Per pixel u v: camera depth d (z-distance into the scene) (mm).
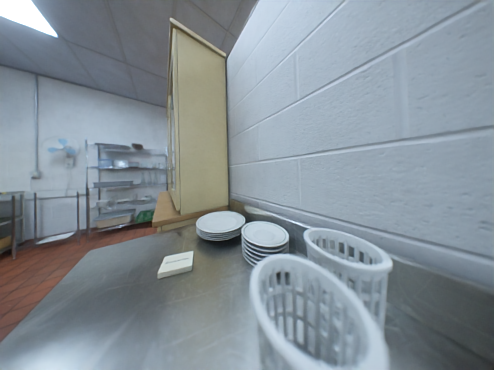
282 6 428
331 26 306
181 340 175
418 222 206
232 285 260
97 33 1371
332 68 307
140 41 1468
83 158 2139
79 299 238
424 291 184
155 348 168
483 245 163
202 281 272
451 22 178
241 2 1147
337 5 294
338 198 302
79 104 2124
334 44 302
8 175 1720
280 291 171
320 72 330
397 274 205
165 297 238
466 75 170
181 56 634
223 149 774
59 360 158
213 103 739
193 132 663
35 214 1748
